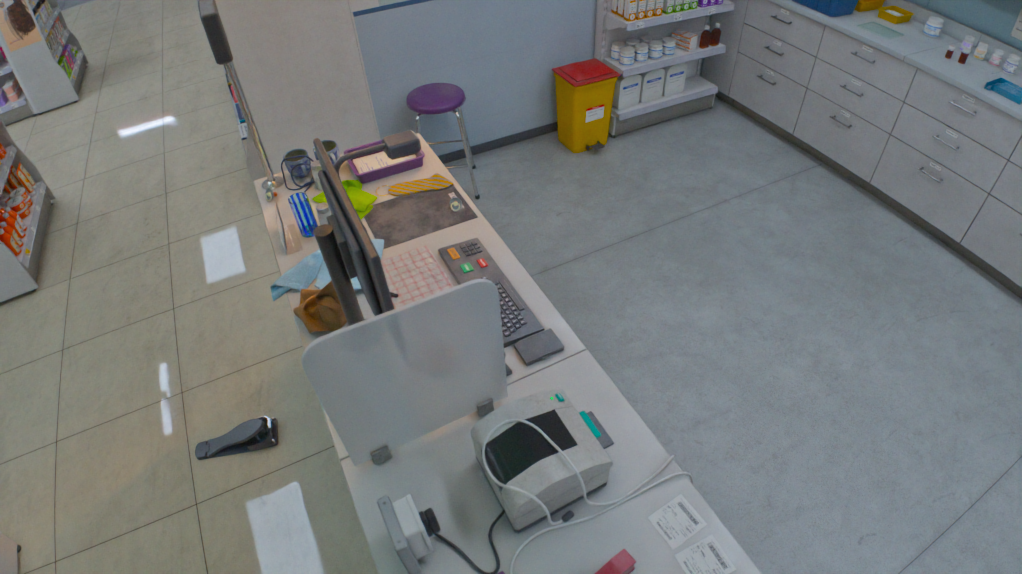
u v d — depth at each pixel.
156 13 6.342
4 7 3.846
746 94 3.999
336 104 3.123
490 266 1.639
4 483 2.084
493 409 1.302
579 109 3.555
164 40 5.626
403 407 1.143
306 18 2.755
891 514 2.011
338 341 0.941
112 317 2.772
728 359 2.551
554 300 2.826
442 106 3.016
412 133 1.654
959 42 3.033
